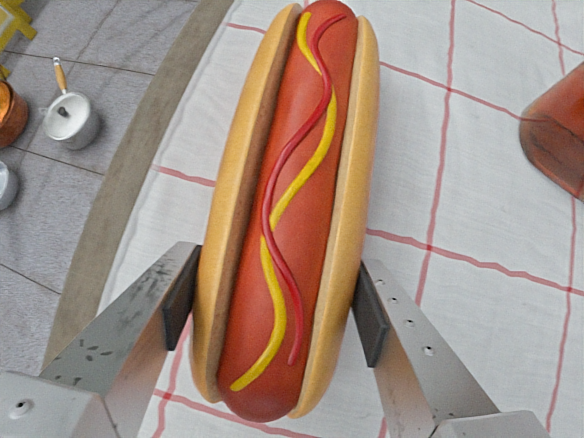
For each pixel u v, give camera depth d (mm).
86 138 916
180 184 117
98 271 109
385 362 68
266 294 79
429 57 140
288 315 79
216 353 81
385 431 101
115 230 113
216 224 85
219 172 92
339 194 91
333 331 80
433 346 61
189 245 94
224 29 136
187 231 114
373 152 97
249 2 142
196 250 93
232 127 95
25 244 865
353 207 87
